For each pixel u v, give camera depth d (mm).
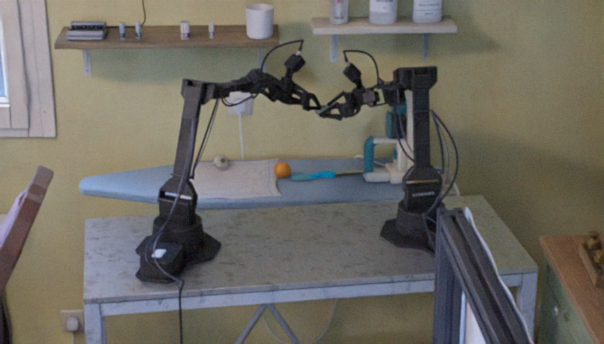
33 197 3064
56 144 3784
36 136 3762
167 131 3780
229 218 3315
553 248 3153
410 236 3159
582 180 3885
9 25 3613
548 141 3832
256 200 3468
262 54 3695
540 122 3808
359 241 3171
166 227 3059
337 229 3243
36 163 3805
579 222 3939
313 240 3178
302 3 3644
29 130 3754
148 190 3536
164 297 2909
